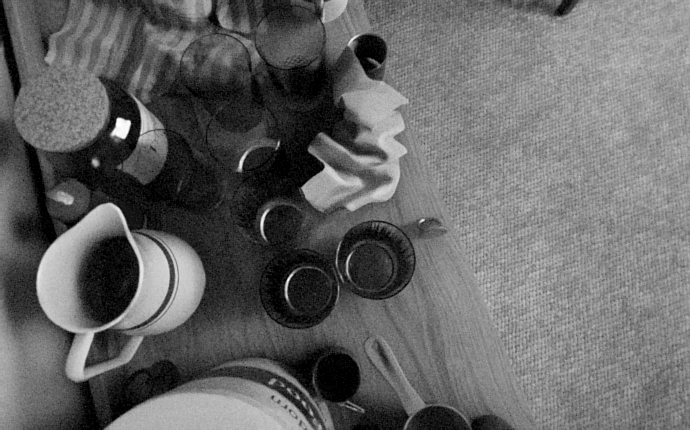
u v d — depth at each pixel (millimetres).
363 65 596
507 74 1445
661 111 1404
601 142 1391
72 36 611
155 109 597
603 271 1315
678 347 1267
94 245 431
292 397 413
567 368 1267
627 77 1429
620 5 1479
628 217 1343
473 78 1447
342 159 536
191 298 475
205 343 536
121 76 606
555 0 1491
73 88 434
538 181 1374
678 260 1314
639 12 1472
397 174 552
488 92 1436
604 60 1443
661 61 1436
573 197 1361
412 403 473
